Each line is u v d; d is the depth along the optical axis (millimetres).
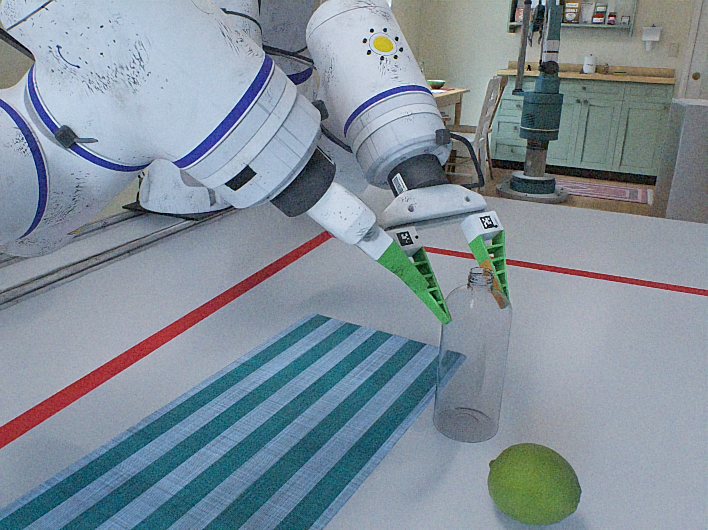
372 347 755
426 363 721
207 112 377
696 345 784
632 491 522
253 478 525
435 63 6284
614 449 577
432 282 561
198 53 366
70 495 498
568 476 462
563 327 825
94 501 492
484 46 6033
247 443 570
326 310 858
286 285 940
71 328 784
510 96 5581
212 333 782
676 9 5267
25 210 380
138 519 476
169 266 1003
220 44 375
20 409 612
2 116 369
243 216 1291
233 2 695
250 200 424
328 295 908
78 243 1100
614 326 832
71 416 604
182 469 533
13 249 460
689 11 5231
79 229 478
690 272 1041
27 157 373
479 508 500
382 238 454
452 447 575
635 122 5219
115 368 693
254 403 633
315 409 626
